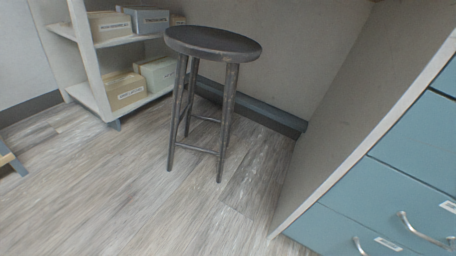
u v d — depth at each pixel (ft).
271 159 3.230
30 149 2.322
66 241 1.638
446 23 0.610
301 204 1.508
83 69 3.273
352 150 1.053
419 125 0.792
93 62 2.063
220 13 3.065
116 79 2.916
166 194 2.321
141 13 2.491
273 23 2.761
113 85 2.755
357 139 1.053
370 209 1.187
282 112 3.432
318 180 1.389
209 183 2.590
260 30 2.913
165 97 4.110
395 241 1.237
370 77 1.269
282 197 2.412
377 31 1.532
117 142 2.810
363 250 1.439
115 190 2.202
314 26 2.516
